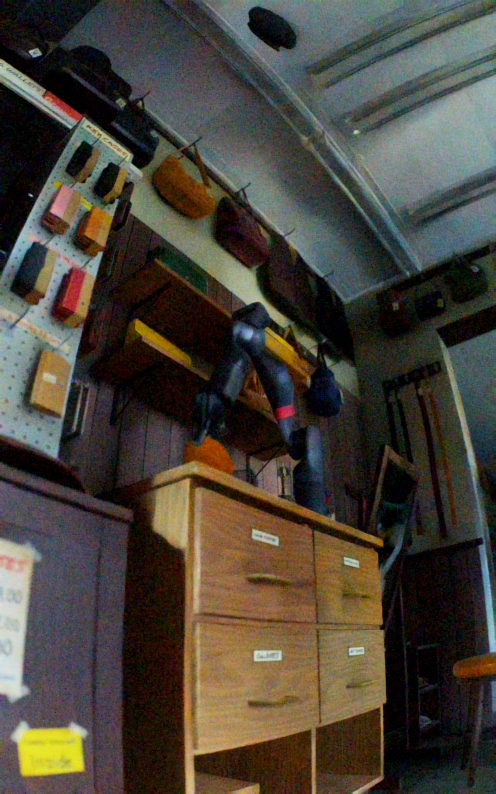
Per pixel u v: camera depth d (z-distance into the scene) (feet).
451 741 5.475
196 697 2.292
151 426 4.825
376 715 3.880
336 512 7.438
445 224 8.939
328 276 10.483
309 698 3.023
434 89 6.122
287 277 8.043
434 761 4.557
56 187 3.254
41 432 2.606
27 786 1.417
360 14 5.159
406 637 7.273
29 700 1.646
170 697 2.342
